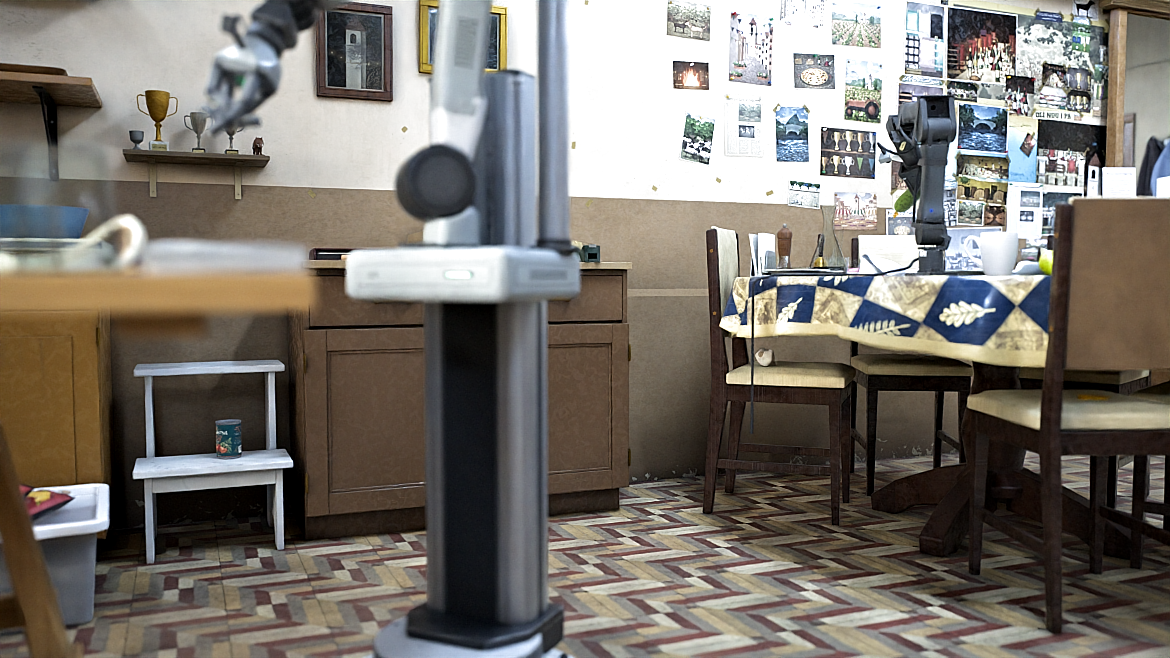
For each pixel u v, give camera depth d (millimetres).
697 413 3592
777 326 2428
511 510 1609
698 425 3596
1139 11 4272
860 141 3817
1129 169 4237
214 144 2895
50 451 2401
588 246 3022
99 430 2444
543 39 1530
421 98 3130
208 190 2895
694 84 3516
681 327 3547
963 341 2079
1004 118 4100
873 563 2492
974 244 4074
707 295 3583
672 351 3538
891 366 3220
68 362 2406
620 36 3393
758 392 2937
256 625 2051
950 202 4009
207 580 2359
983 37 4034
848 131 3792
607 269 2982
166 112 2756
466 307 1622
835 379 2842
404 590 2281
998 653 1890
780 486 3423
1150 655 1878
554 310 2917
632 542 2695
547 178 1539
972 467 2377
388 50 3059
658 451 3536
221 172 2906
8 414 2361
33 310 721
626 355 3001
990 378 2741
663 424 3539
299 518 2850
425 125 3140
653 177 3471
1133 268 1962
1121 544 2525
